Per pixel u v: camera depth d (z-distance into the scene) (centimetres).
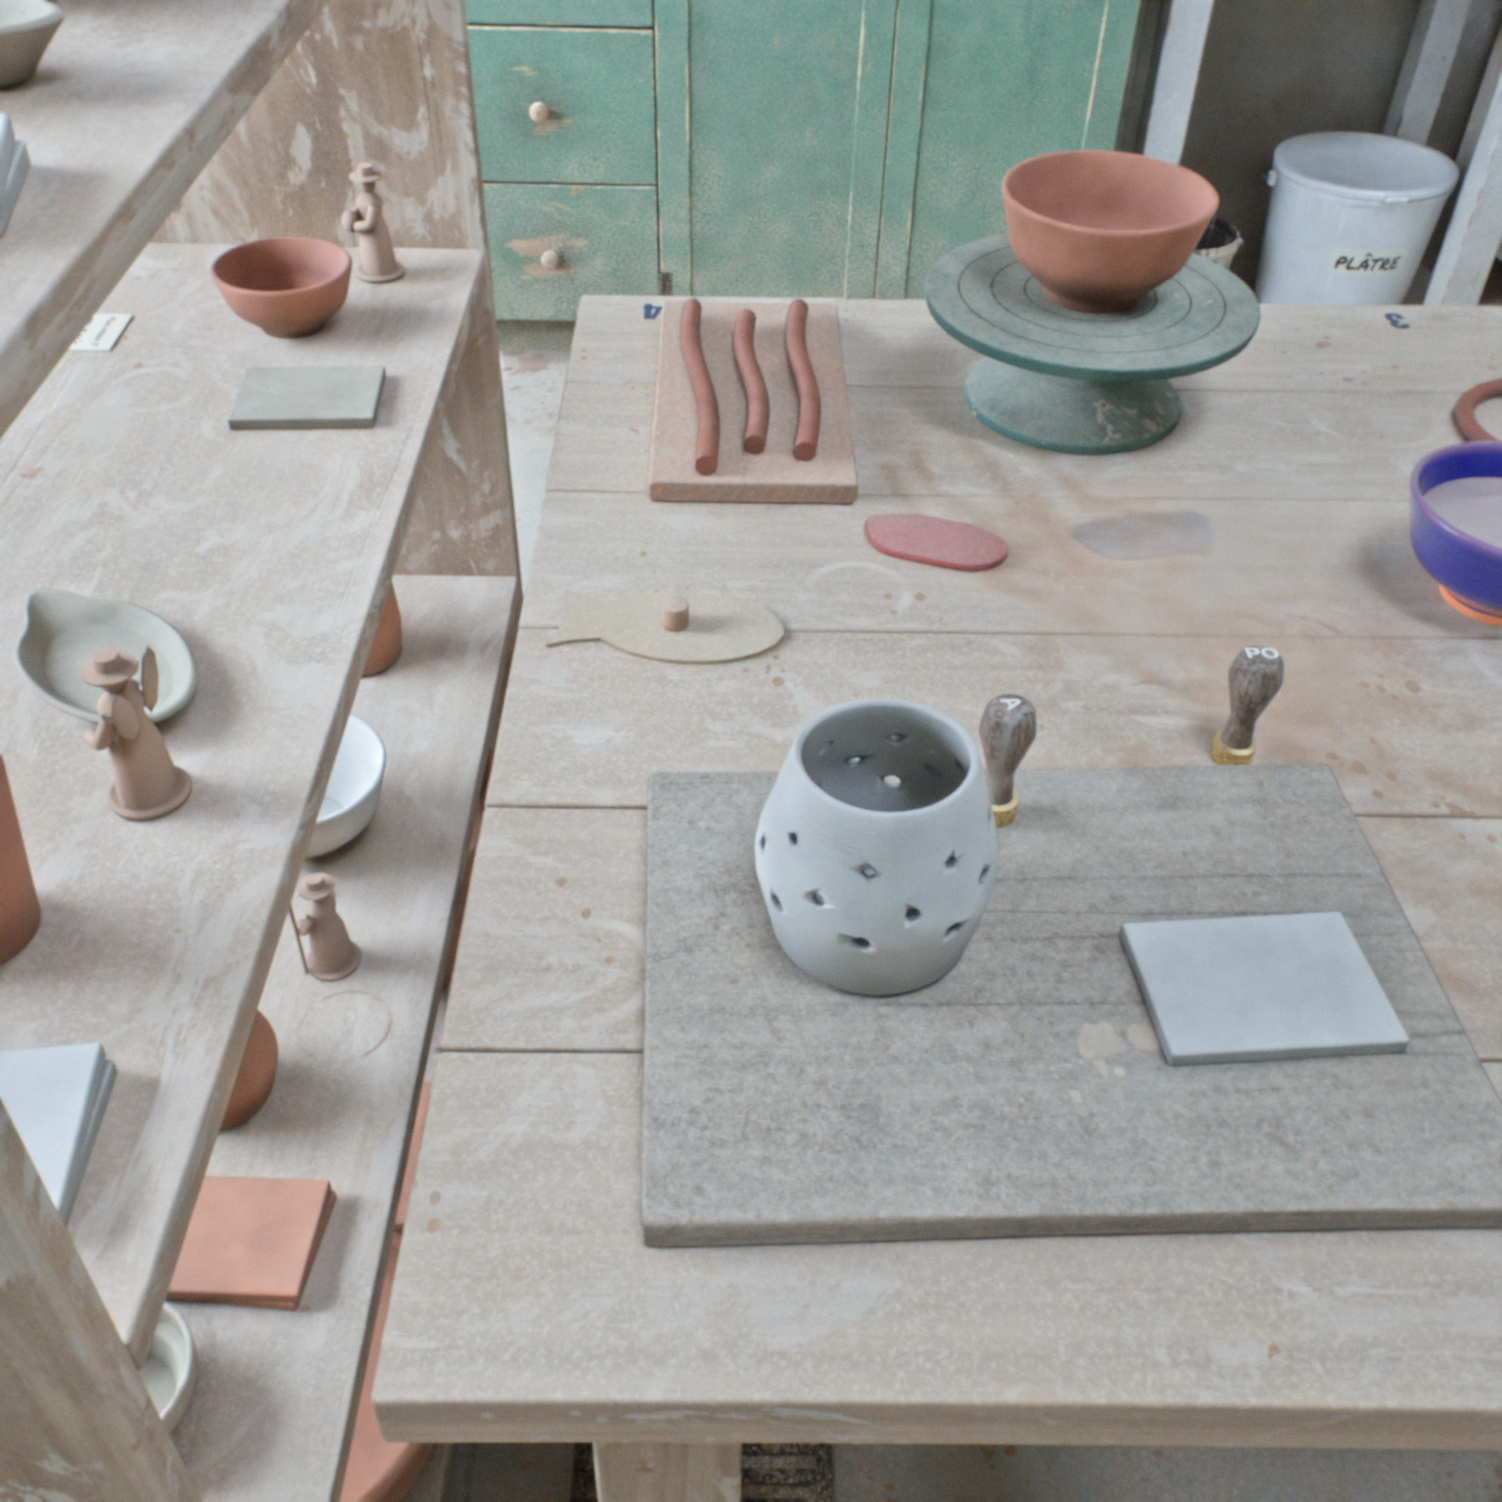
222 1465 84.5
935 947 67.0
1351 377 123.0
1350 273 287.6
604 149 260.6
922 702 89.7
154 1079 63.1
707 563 100.6
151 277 123.9
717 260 274.2
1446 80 299.9
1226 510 106.9
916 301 132.8
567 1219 62.9
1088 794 81.1
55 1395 52.1
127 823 74.8
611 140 259.6
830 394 115.5
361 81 121.0
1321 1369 58.7
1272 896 75.5
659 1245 61.7
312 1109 102.6
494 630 144.8
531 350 291.6
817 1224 61.3
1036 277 109.7
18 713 81.2
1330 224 283.1
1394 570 101.4
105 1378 52.3
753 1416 57.8
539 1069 68.7
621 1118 66.8
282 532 95.2
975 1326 59.7
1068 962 71.9
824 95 255.5
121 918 70.0
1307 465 112.0
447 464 143.7
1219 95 311.7
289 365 112.6
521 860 79.0
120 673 70.7
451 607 147.6
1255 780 82.2
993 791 77.9
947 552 100.9
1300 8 301.1
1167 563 101.6
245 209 127.7
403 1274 60.9
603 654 92.7
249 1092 98.8
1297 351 126.4
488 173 263.2
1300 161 289.1
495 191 265.3
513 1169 64.7
